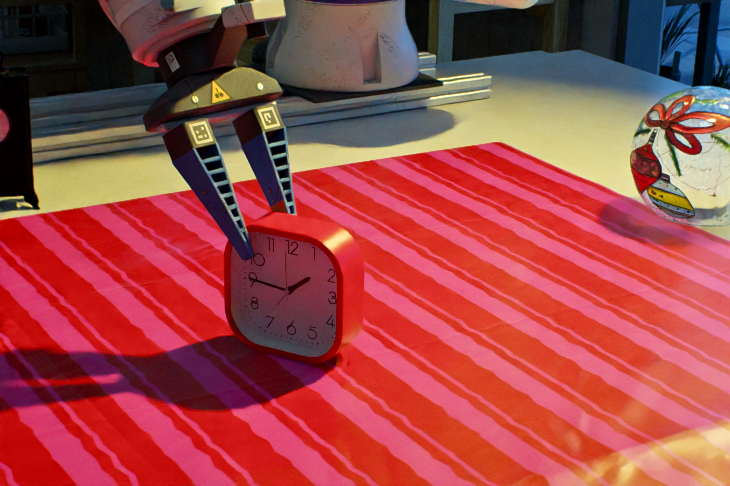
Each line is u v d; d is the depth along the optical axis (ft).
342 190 5.336
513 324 4.261
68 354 3.997
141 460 3.471
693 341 4.181
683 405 3.808
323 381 3.884
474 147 5.868
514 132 6.087
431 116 6.280
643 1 9.294
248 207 5.141
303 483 3.393
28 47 12.994
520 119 6.270
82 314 4.243
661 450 3.569
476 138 5.994
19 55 12.968
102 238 4.826
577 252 4.813
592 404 3.800
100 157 5.638
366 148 5.830
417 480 3.418
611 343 4.155
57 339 4.084
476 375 3.942
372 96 6.241
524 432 3.650
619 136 6.071
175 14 3.871
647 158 5.009
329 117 6.161
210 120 3.973
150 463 3.460
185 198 5.213
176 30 3.886
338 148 5.821
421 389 3.857
